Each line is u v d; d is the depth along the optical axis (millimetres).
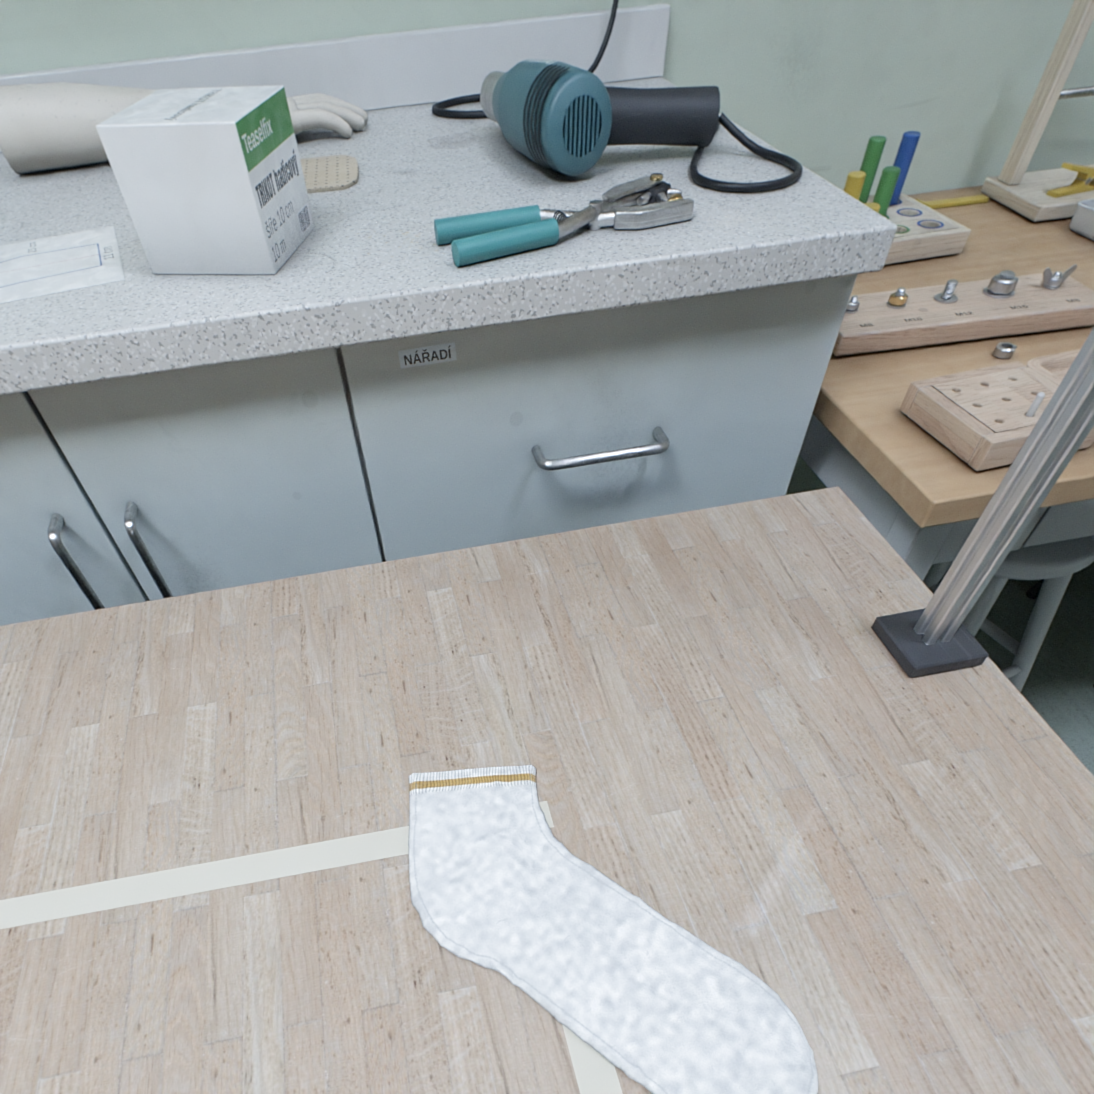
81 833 465
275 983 398
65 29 763
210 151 496
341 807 466
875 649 526
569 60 846
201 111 503
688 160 676
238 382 580
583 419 665
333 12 792
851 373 746
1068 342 762
